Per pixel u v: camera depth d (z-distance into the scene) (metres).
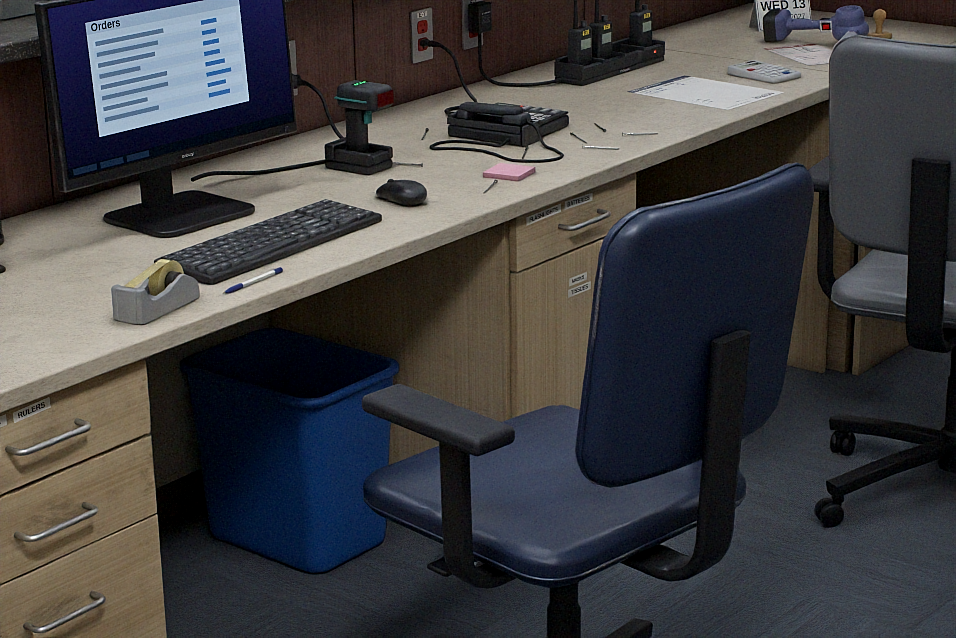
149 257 3.373
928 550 3.945
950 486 4.231
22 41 3.400
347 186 3.777
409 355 3.972
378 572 3.891
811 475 4.297
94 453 2.990
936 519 4.079
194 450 4.104
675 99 4.411
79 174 3.373
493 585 2.928
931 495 4.190
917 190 3.682
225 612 3.743
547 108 4.196
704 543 2.875
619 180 3.963
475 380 3.877
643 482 3.072
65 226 3.555
